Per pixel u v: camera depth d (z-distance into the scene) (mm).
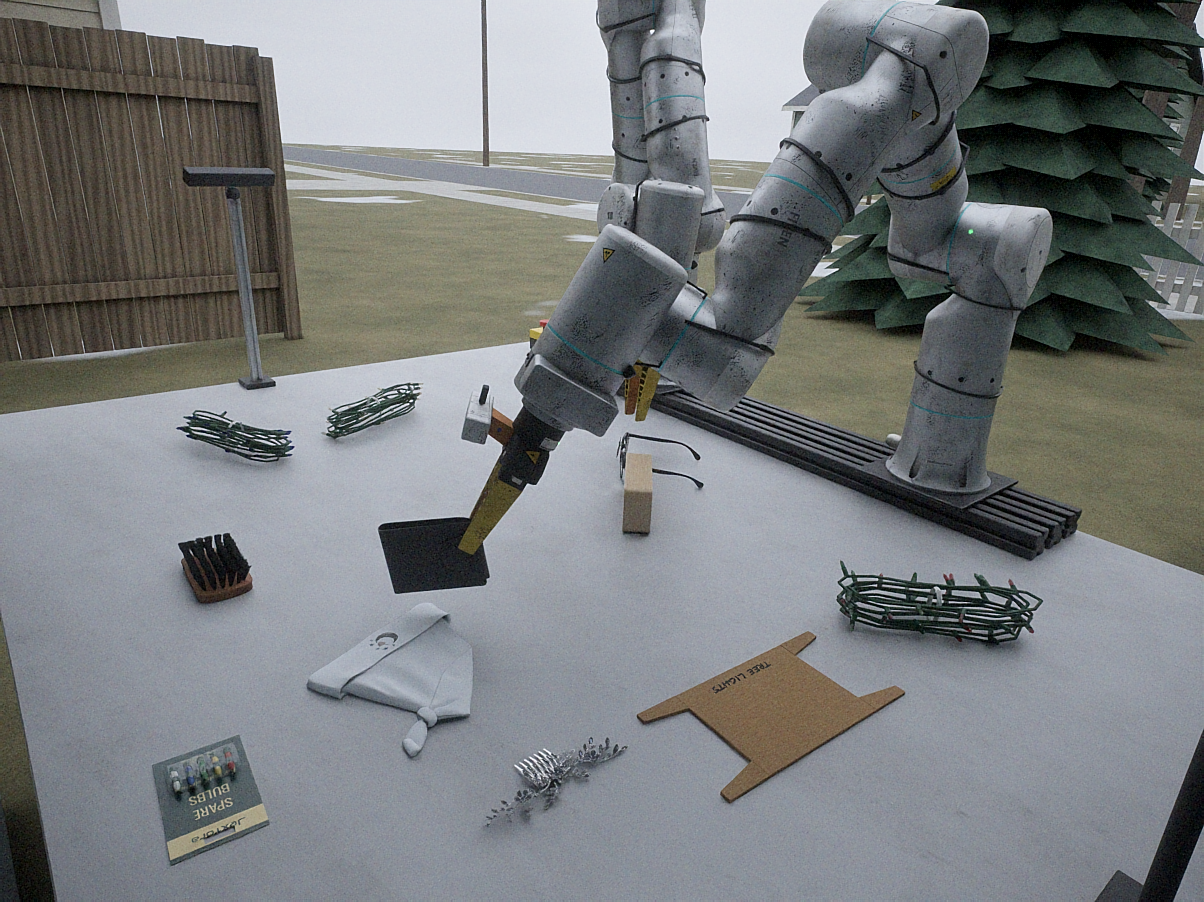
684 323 831
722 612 961
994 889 618
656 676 840
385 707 777
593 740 747
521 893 594
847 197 817
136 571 991
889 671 868
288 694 789
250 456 1307
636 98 1435
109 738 725
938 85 807
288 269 5096
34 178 4208
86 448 1349
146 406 1558
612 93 1458
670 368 854
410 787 684
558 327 769
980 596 1026
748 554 1101
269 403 1608
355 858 617
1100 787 724
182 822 641
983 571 1088
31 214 4244
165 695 781
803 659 880
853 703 808
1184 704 842
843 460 1345
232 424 1339
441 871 609
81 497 1176
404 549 874
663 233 1173
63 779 680
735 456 1449
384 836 637
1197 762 536
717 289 856
